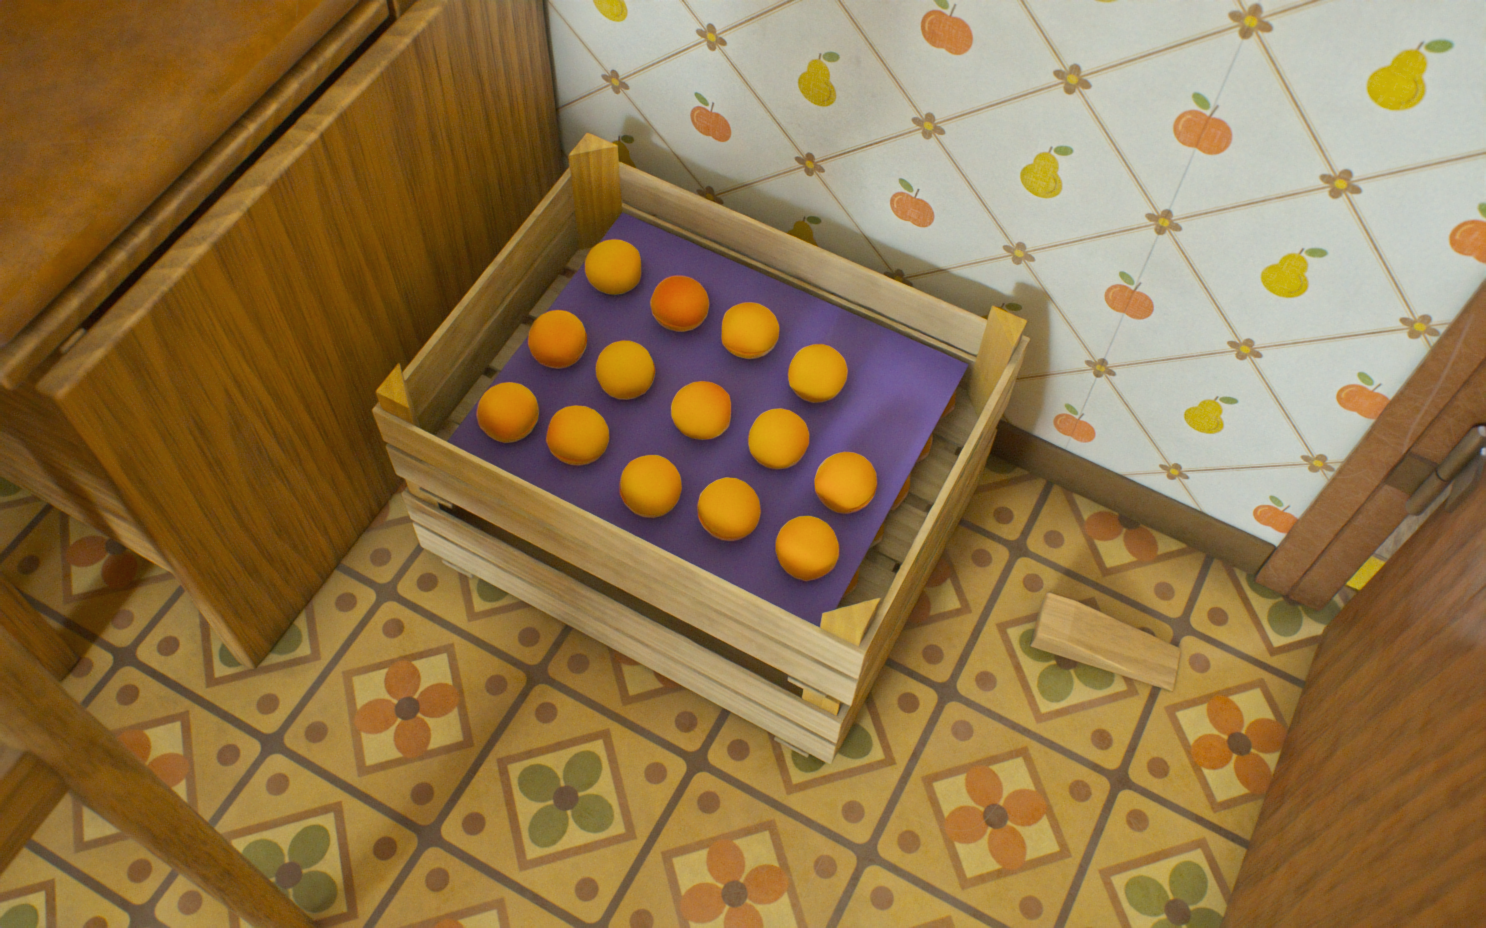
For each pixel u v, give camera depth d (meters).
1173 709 1.138
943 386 1.080
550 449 1.016
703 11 1.013
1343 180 0.851
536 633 1.156
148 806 0.752
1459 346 0.892
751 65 1.031
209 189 0.858
